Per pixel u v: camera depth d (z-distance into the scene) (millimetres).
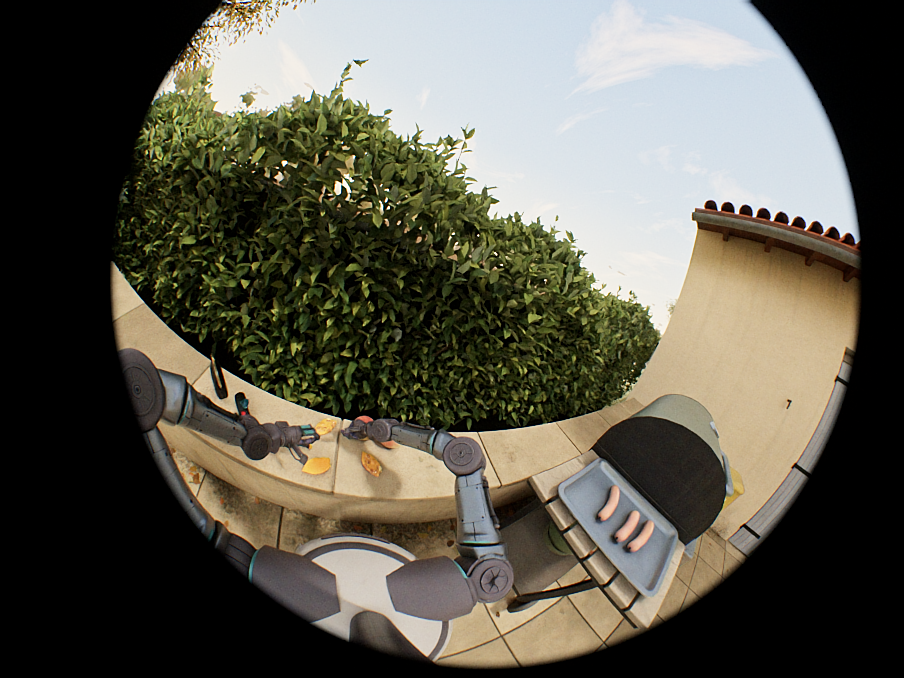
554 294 887
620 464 311
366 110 489
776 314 513
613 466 323
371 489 295
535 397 1123
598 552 103
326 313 502
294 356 484
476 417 924
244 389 262
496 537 154
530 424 1445
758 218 657
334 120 387
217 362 199
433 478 420
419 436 347
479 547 133
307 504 235
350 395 629
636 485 243
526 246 802
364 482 304
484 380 929
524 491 706
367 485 300
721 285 1159
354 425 371
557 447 737
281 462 197
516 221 1023
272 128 264
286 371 467
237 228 368
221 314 294
